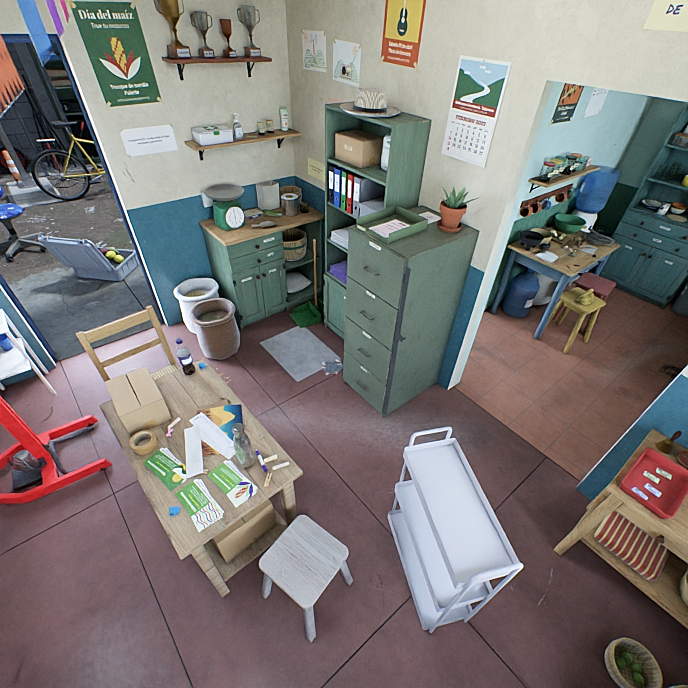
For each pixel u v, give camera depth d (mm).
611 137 3588
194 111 2678
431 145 2247
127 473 2405
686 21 1296
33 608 1860
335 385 3055
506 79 1786
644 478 1721
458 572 1438
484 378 3196
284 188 3442
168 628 1832
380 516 2289
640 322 3907
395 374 2568
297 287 3780
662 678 1705
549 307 3379
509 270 3530
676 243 3764
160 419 1806
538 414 2936
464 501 1650
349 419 2813
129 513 2221
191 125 2714
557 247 3415
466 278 2460
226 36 2479
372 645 1820
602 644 1870
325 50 2563
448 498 1657
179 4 2322
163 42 2370
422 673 1752
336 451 2608
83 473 2324
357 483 2441
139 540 2114
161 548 2090
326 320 3465
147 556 2056
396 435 2730
